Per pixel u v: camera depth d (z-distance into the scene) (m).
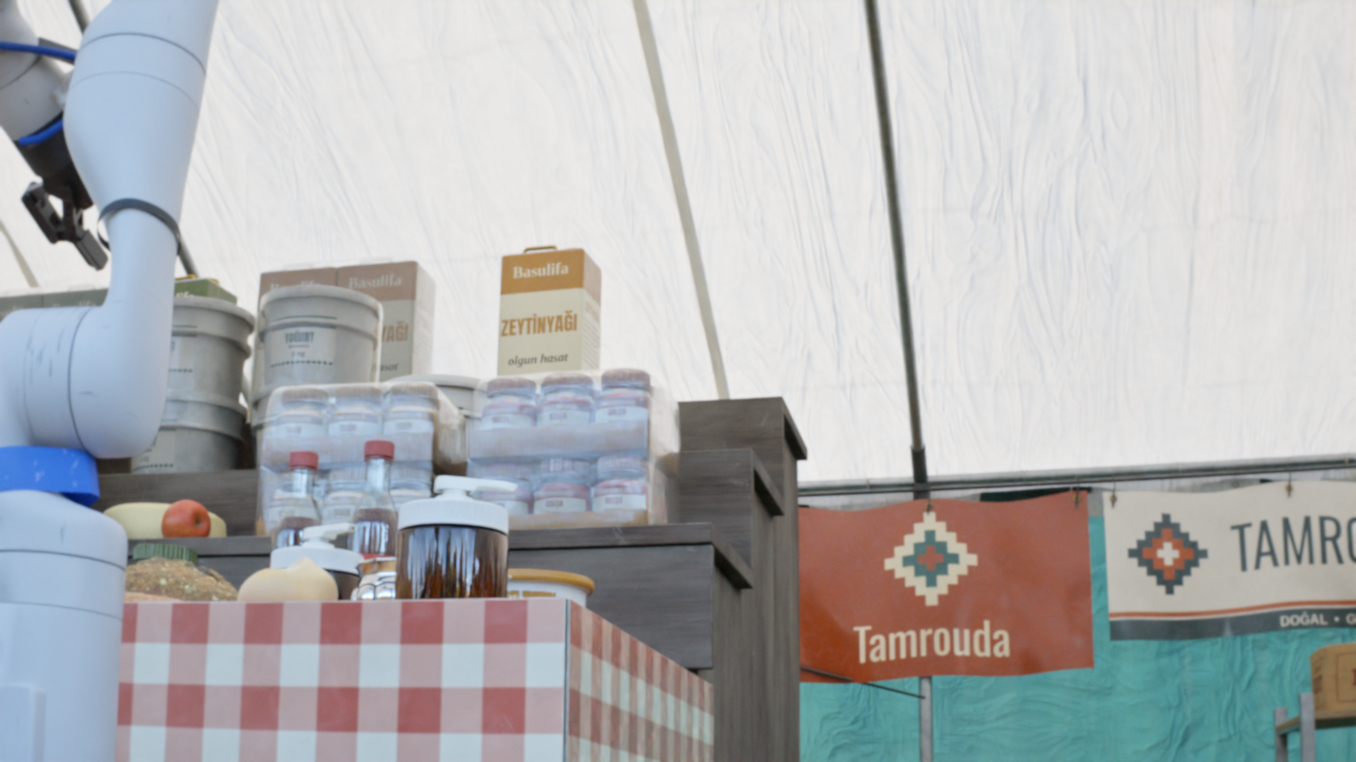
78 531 0.914
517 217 4.335
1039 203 4.096
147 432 0.961
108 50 1.015
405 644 1.187
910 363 4.523
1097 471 4.747
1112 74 3.760
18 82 1.335
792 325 4.539
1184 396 4.500
